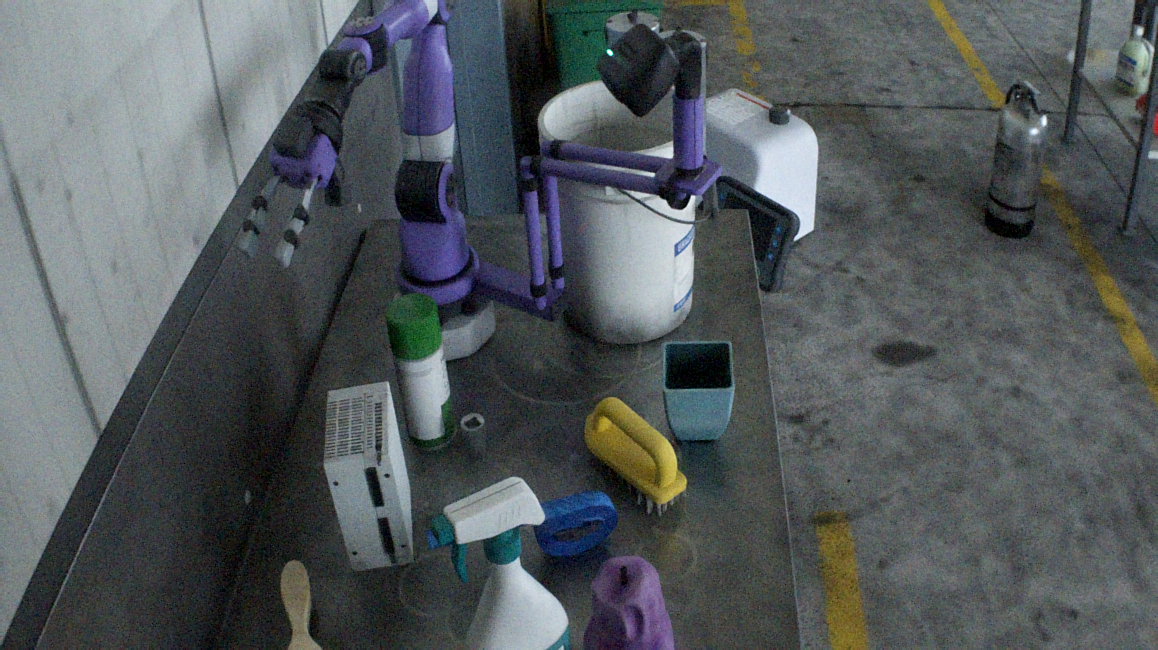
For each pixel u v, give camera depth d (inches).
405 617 42.48
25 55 27.92
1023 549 87.57
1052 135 149.10
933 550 88.86
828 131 151.87
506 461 49.52
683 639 40.78
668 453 44.83
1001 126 121.06
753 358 54.24
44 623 28.76
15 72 27.42
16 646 26.74
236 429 45.83
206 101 42.36
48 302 29.92
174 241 39.54
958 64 170.51
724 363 50.06
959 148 146.39
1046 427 99.57
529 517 33.40
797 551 90.47
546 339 56.66
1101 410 100.64
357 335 58.08
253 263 48.25
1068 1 197.47
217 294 43.94
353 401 44.01
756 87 164.93
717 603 42.07
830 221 132.27
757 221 101.65
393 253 64.47
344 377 55.22
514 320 58.19
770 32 183.39
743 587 42.61
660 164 44.88
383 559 44.46
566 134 56.06
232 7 44.73
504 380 54.20
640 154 45.86
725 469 48.11
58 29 29.82
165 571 37.81
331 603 43.19
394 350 47.60
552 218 51.57
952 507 92.62
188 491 40.40
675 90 40.97
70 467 31.05
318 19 57.34
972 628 81.62
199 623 40.62
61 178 30.61
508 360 55.47
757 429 50.04
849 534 91.42
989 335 111.96
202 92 41.90
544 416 51.84
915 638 81.64
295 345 54.18
